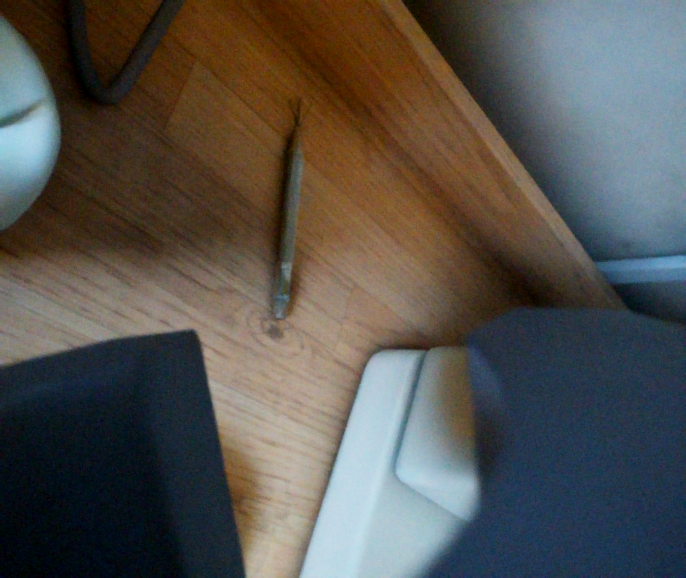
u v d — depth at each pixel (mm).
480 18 329
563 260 458
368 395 341
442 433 306
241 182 303
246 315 300
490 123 366
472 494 287
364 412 337
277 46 326
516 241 452
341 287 352
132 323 256
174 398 80
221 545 94
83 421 62
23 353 224
